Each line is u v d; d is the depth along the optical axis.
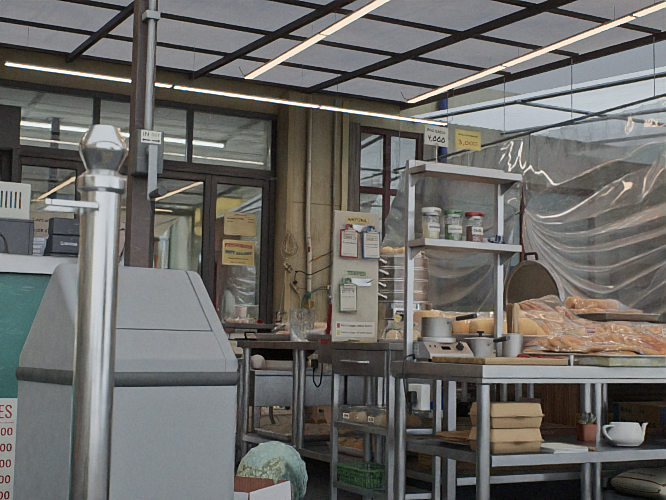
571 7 6.461
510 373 3.201
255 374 5.765
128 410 2.010
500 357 3.404
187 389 2.096
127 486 1.999
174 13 7.033
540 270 6.900
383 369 3.737
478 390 3.175
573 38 6.123
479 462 3.151
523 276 7.046
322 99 9.223
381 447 4.168
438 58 8.004
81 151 1.324
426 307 4.510
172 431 2.068
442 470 3.853
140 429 2.023
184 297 2.236
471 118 9.711
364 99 9.667
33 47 8.246
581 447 3.336
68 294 2.076
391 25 7.088
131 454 2.008
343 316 4.148
